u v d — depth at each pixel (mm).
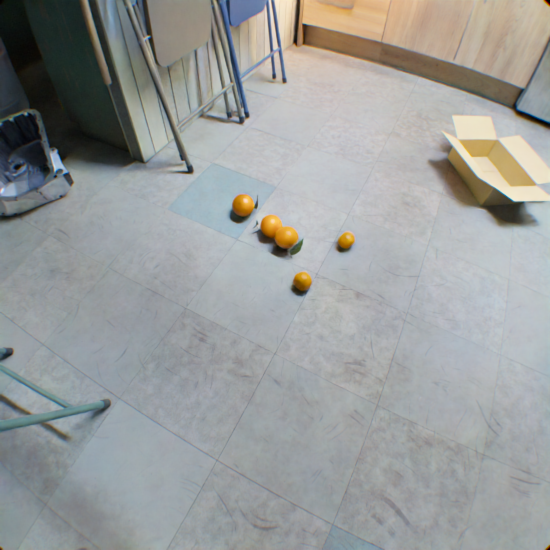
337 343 942
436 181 1352
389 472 760
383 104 1684
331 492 735
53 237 1126
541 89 1543
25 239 1116
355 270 1086
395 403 853
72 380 854
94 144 1425
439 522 697
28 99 1670
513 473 752
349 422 825
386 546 671
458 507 714
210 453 775
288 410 837
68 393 835
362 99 1702
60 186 1179
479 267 1111
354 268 1090
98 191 1257
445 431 814
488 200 1258
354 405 848
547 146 1576
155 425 804
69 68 1146
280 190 1285
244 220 1192
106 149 1405
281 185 1302
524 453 778
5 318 944
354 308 1007
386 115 1623
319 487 741
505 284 1075
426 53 1746
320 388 871
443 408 847
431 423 825
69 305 979
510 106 1776
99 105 1236
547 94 1543
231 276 1057
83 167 1336
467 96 1807
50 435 773
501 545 657
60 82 1232
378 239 1163
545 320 1001
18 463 728
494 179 1379
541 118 1651
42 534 644
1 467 717
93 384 852
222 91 1339
